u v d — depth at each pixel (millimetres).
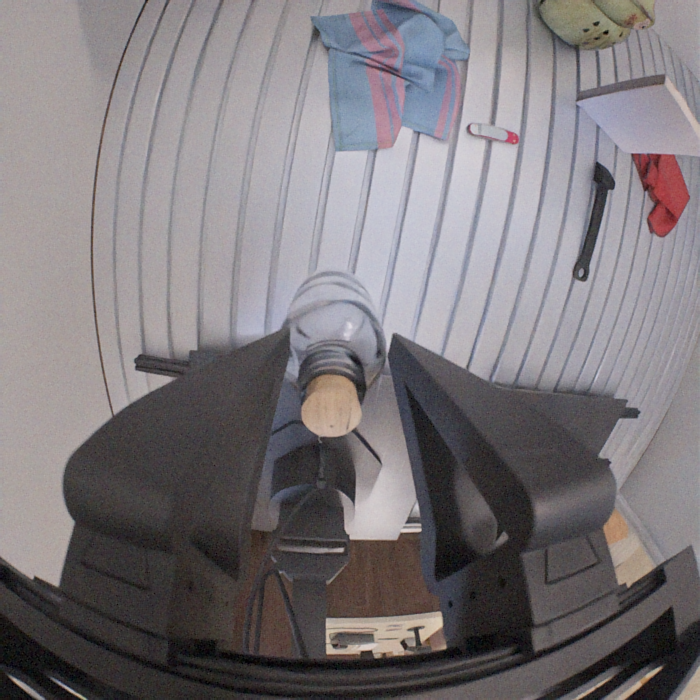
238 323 420
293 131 332
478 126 317
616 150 323
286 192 365
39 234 237
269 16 242
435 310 427
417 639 1222
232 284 401
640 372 503
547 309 434
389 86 279
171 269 394
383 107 308
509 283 415
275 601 1287
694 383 486
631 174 339
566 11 168
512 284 416
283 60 278
